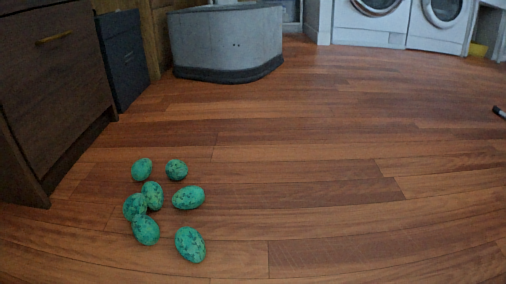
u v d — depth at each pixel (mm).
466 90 959
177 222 427
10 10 298
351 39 1627
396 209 425
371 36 1603
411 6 1451
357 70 1131
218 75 981
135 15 853
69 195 478
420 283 295
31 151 390
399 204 434
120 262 351
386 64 1244
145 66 993
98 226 411
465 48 1587
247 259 364
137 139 668
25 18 340
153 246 382
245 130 686
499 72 1349
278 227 414
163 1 1044
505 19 1384
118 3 891
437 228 373
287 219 428
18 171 374
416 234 371
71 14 481
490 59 1735
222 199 474
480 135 623
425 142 605
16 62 337
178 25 946
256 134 667
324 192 478
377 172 518
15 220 399
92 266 338
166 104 857
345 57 1336
